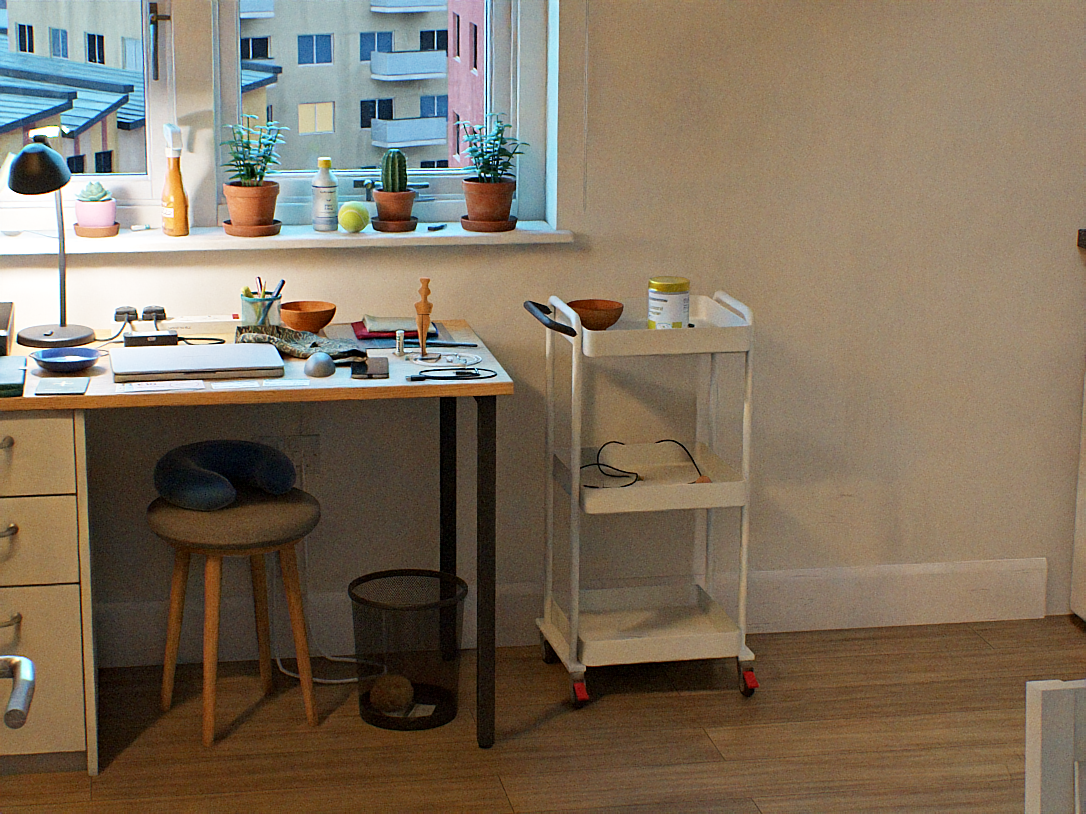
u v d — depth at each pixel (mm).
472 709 4699
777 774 4379
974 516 5234
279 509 4458
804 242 5011
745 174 4951
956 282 5097
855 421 5128
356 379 4301
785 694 4801
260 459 4565
